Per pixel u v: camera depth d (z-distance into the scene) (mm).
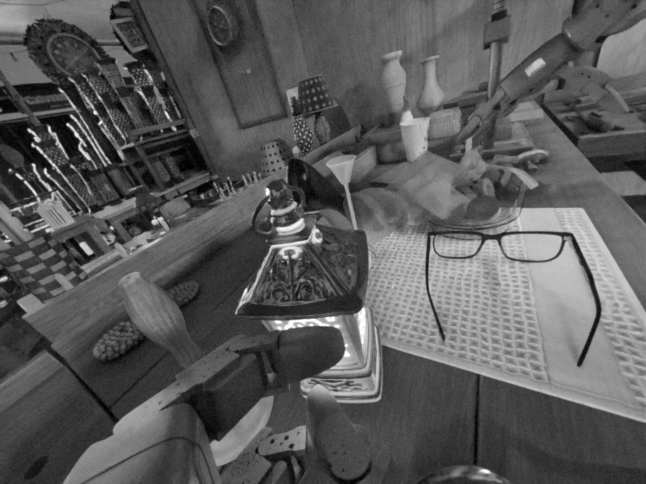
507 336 221
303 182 311
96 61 1780
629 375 176
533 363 198
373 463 83
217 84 1786
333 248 161
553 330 216
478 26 1015
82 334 354
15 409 296
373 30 1187
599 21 285
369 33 1201
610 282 241
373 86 1314
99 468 66
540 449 158
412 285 303
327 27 1271
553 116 861
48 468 226
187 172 2811
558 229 324
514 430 168
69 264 543
